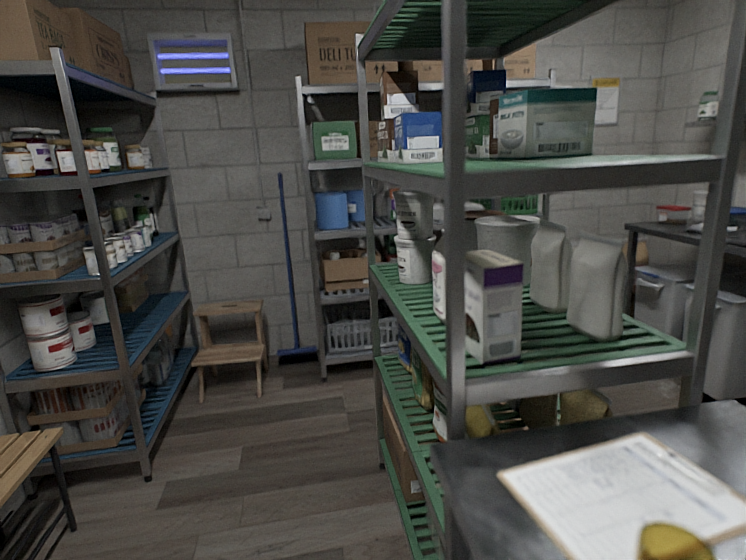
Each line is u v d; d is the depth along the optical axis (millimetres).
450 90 746
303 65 2935
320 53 2542
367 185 1784
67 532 1856
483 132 1584
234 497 1994
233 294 3224
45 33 1781
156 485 2093
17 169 1825
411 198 1480
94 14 2680
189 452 2314
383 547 1706
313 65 2553
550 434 895
